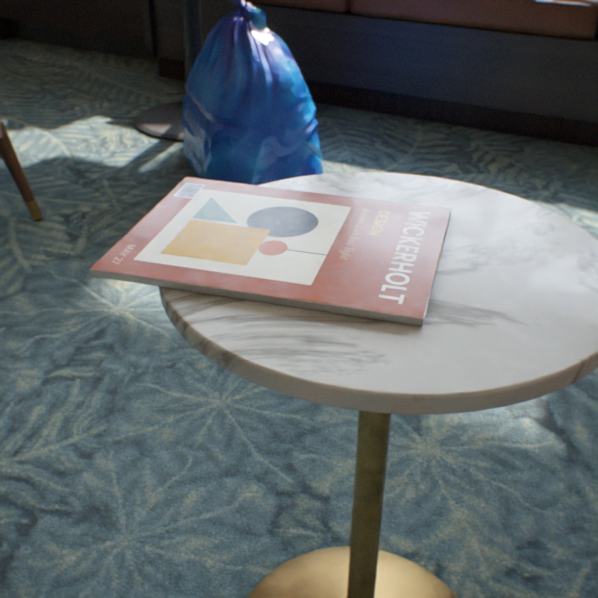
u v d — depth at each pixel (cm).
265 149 198.7
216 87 201.0
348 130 263.9
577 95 243.0
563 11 232.8
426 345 58.0
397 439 130.9
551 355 57.1
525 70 246.6
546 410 138.0
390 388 53.5
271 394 140.8
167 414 135.7
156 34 302.7
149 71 322.9
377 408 53.6
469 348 57.8
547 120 254.8
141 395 140.2
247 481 122.1
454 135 260.7
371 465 80.4
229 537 112.6
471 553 110.8
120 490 120.3
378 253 68.8
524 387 54.3
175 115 266.1
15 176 195.2
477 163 239.2
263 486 121.3
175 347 153.1
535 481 123.1
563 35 236.4
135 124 263.3
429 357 56.7
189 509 117.1
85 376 144.8
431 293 64.5
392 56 264.0
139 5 321.0
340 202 78.1
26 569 107.6
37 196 214.0
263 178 201.8
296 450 128.3
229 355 56.9
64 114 274.0
